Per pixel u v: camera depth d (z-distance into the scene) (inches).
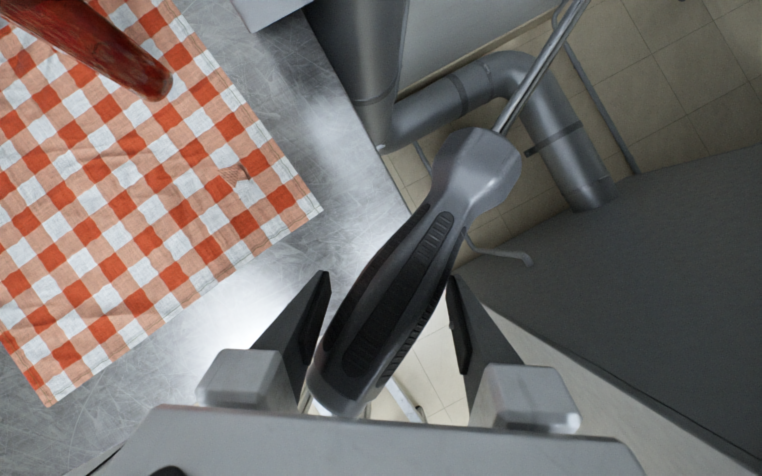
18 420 11.21
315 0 13.52
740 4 46.73
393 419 46.06
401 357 3.50
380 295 3.32
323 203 11.25
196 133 11.31
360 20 14.09
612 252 23.19
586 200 37.93
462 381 46.06
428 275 3.37
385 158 46.86
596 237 27.93
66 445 11.17
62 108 11.38
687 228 20.73
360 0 12.93
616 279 19.17
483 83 37.51
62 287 11.25
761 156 26.09
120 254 11.25
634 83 46.67
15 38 11.46
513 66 37.32
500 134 3.60
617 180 46.40
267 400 2.24
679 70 46.63
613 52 46.80
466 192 3.57
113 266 11.24
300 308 3.24
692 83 46.57
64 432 11.18
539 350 18.17
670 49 46.71
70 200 11.31
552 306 20.07
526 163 46.61
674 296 14.90
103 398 11.19
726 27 46.68
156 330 11.22
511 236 46.41
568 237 32.13
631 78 46.69
